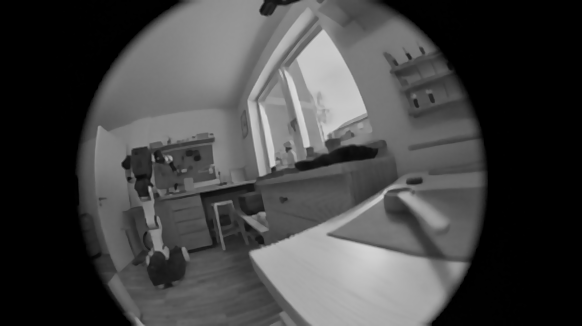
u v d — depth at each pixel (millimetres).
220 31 808
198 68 1257
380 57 372
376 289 53
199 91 1746
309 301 62
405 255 68
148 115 1660
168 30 484
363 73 489
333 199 340
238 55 1272
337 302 55
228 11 574
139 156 909
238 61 1384
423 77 250
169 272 829
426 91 241
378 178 368
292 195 514
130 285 592
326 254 111
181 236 1535
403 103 381
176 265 970
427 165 354
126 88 806
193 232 1627
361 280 66
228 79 1707
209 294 800
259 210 1436
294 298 67
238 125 2645
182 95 1657
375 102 498
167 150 1974
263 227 956
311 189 412
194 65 1173
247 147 2374
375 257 83
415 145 300
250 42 1096
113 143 1074
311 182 406
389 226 119
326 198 362
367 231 127
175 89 1444
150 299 545
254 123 2050
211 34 806
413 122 369
